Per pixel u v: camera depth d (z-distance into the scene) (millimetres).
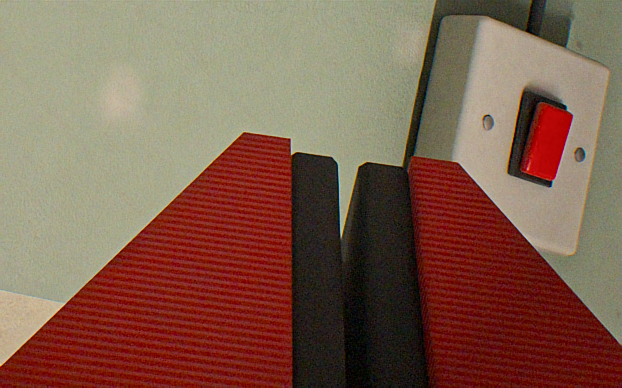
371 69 673
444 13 698
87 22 590
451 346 56
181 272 57
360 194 63
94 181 593
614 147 767
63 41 584
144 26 605
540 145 678
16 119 573
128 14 600
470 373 55
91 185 593
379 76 676
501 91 677
